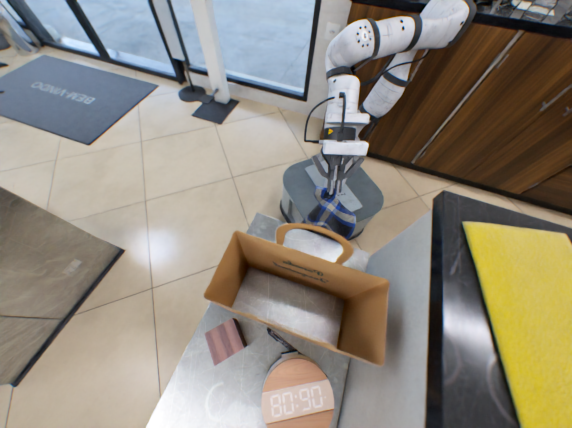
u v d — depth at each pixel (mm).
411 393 278
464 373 240
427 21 482
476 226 324
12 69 2148
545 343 248
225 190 1472
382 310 349
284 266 497
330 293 577
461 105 1185
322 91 1683
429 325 286
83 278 1066
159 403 461
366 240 1310
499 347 250
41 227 826
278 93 1861
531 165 1212
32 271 848
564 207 1408
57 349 997
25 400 906
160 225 1328
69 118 1793
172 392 471
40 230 827
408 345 318
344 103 417
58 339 1017
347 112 465
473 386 235
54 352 991
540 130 1065
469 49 926
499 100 1029
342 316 553
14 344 875
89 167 1544
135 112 1862
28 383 934
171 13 1657
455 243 319
